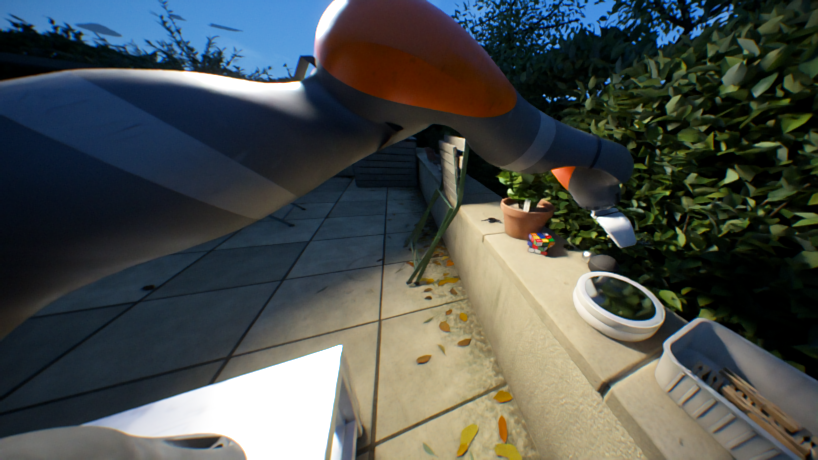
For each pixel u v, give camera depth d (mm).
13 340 666
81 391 569
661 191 661
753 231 507
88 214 107
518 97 275
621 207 784
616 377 319
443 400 629
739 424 231
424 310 931
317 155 184
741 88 501
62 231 107
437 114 233
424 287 1063
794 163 512
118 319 760
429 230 1647
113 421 291
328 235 1441
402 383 660
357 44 166
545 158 342
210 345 709
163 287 909
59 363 622
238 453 267
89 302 811
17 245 108
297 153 167
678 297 641
